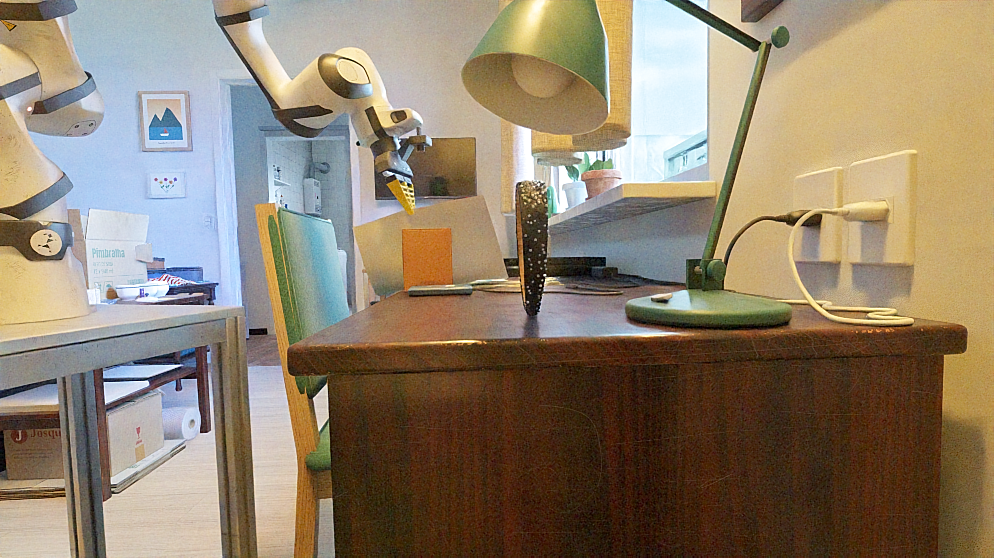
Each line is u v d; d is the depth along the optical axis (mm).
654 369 425
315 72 833
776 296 732
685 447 431
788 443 435
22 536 1448
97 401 1624
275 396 2857
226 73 3394
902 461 441
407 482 421
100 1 3340
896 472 442
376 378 414
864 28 556
